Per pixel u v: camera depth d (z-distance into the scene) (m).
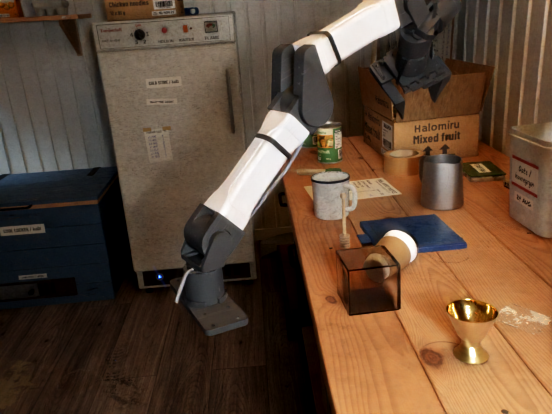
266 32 3.106
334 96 3.222
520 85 1.562
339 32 0.952
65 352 2.488
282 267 2.867
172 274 2.871
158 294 2.915
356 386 0.737
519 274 0.987
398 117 1.609
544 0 1.420
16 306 2.903
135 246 2.769
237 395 2.119
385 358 0.788
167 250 2.780
